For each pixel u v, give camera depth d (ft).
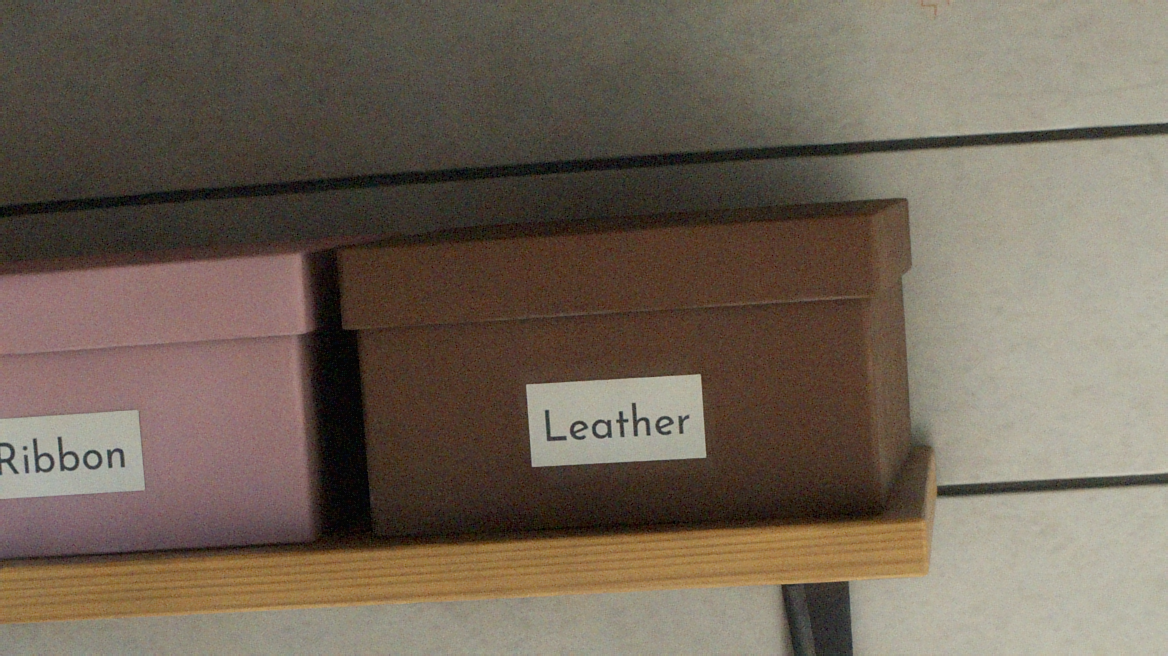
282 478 3.558
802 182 4.131
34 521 3.614
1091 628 4.150
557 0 4.149
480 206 4.206
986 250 4.103
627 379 3.475
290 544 3.572
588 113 4.164
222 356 3.549
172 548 3.591
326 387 3.675
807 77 4.109
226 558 3.519
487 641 4.289
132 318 3.547
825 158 4.121
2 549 3.625
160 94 4.256
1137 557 4.127
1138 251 4.070
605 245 3.446
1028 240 4.092
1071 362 4.106
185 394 3.562
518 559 3.462
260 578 3.514
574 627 4.267
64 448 3.594
